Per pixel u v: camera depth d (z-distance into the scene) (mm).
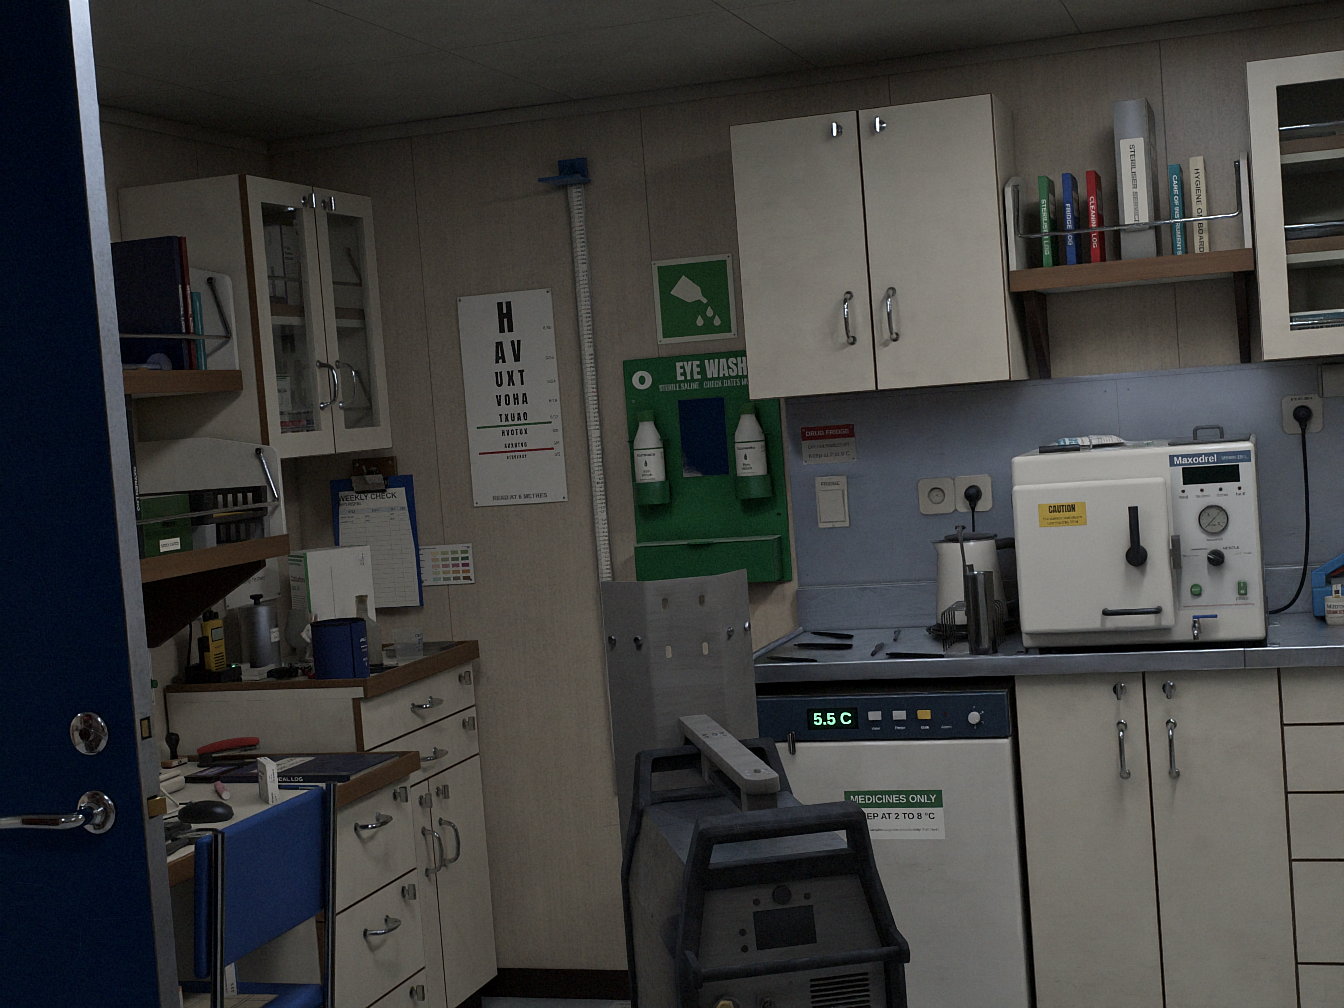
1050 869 3762
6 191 2251
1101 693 3706
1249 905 3651
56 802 2293
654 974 2975
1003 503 4324
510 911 4778
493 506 4710
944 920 3813
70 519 2257
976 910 3791
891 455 4394
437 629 4782
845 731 3846
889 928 2683
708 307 4501
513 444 4676
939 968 3823
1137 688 3685
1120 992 3738
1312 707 3589
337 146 4767
